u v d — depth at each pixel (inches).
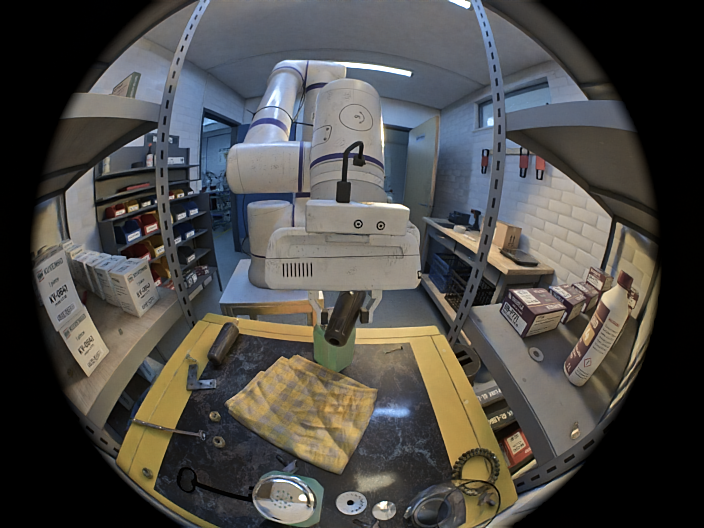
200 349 12.06
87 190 15.97
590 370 4.17
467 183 81.69
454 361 13.10
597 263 19.34
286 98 15.61
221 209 171.10
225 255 116.96
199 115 57.03
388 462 6.34
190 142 57.38
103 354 5.02
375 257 9.65
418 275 9.82
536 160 36.29
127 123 7.08
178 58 6.63
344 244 9.35
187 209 55.65
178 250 60.78
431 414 9.03
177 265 14.00
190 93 45.69
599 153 4.42
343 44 45.77
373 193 8.63
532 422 4.97
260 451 6.31
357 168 8.15
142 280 11.04
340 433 7.90
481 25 6.32
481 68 40.79
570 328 10.72
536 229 42.56
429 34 32.41
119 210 26.56
